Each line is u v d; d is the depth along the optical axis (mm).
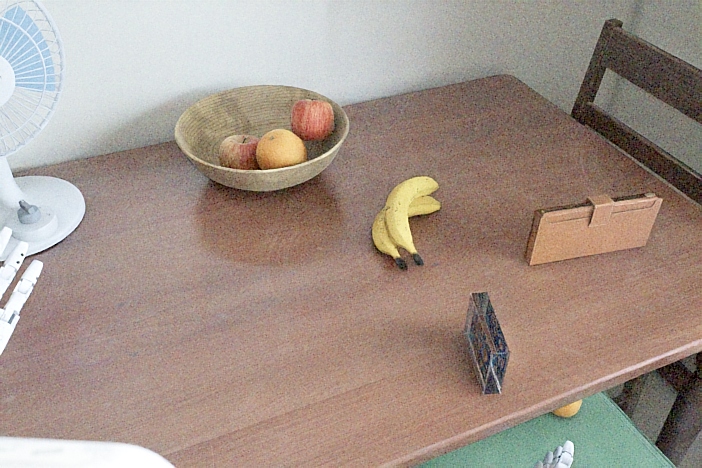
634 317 907
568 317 905
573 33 1533
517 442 1087
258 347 859
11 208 1019
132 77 1176
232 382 815
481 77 1499
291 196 1117
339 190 1132
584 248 989
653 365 856
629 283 959
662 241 1034
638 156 1329
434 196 1121
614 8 1539
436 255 1003
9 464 107
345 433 760
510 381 820
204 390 805
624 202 955
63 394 799
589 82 1414
